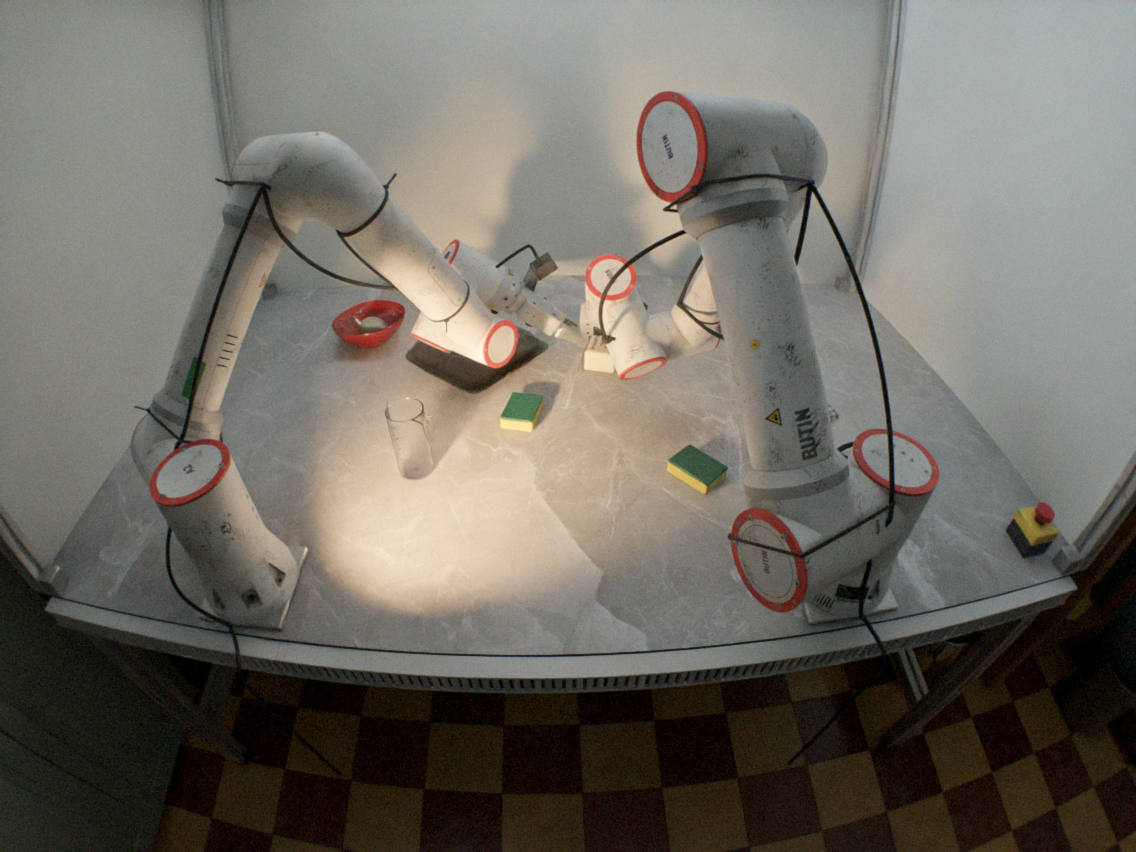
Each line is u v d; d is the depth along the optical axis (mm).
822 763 1158
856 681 1344
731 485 852
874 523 517
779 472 507
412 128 1223
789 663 627
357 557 728
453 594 688
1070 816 842
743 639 632
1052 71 589
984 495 815
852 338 1264
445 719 1293
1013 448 876
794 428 495
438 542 757
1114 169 522
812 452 497
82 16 538
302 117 1165
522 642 634
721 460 900
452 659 614
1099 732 1011
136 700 952
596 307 862
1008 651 1178
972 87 824
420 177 1308
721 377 1100
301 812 1027
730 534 583
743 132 452
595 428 965
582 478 865
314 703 1288
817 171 515
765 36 1083
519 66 1141
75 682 759
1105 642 1143
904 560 715
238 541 571
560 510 811
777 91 1177
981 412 982
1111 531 590
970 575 679
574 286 1444
